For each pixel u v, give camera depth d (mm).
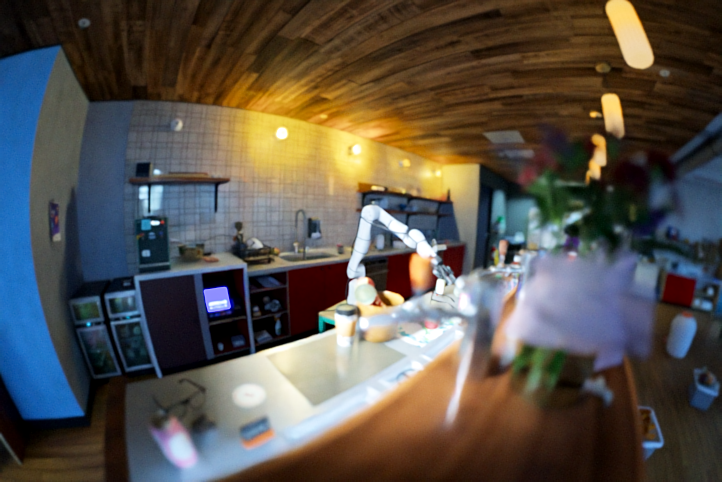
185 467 314
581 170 3418
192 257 1974
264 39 1181
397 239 3794
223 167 2341
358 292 931
